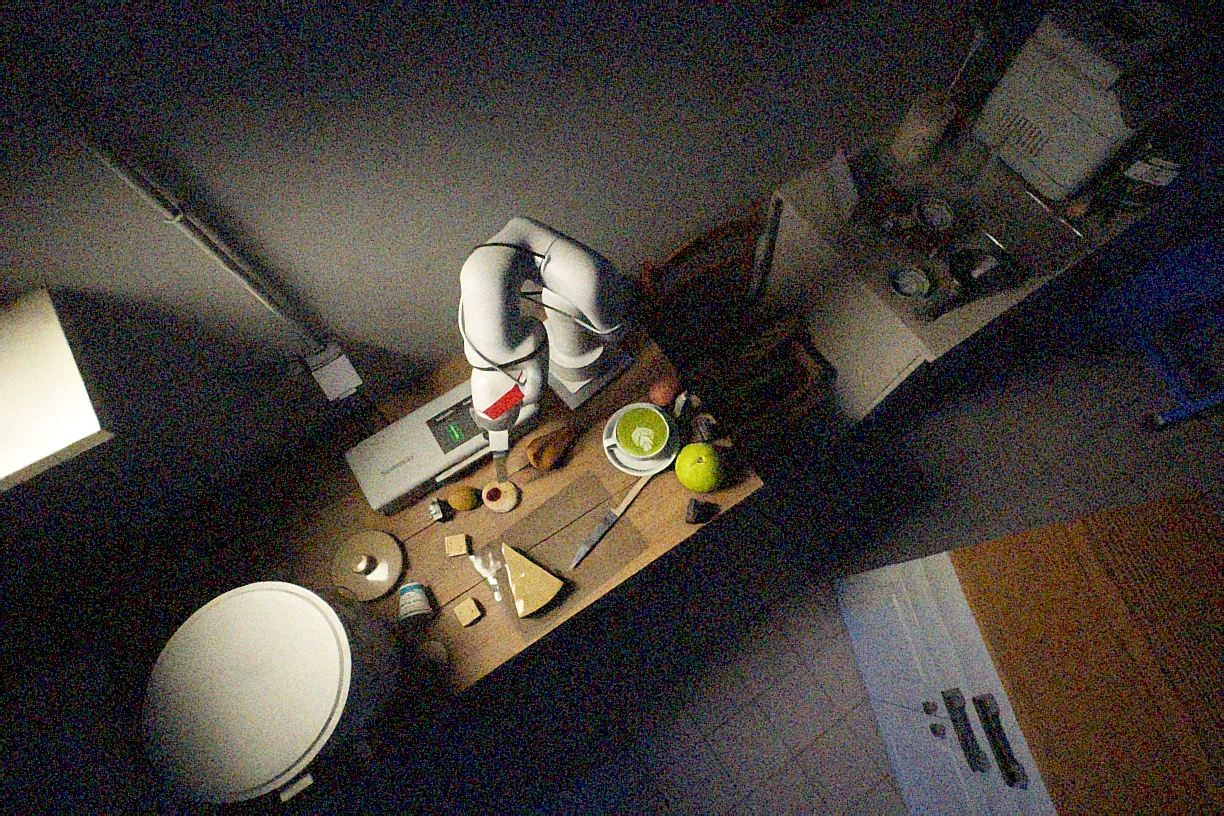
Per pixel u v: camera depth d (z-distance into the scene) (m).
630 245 1.304
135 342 0.785
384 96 0.707
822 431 1.959
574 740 1.789
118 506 1.028
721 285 1.787
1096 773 1.081
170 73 0.570
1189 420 2.174
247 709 0.765
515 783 1.748
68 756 0.747
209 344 0.856
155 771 0.800
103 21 0.515
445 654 1.028
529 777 1.753
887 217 1.377
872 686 1.792
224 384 0.937
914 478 2.090
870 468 2.102
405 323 1.075
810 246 1.472
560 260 0.759
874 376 1.537
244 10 0.563
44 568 1.052
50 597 1.073
